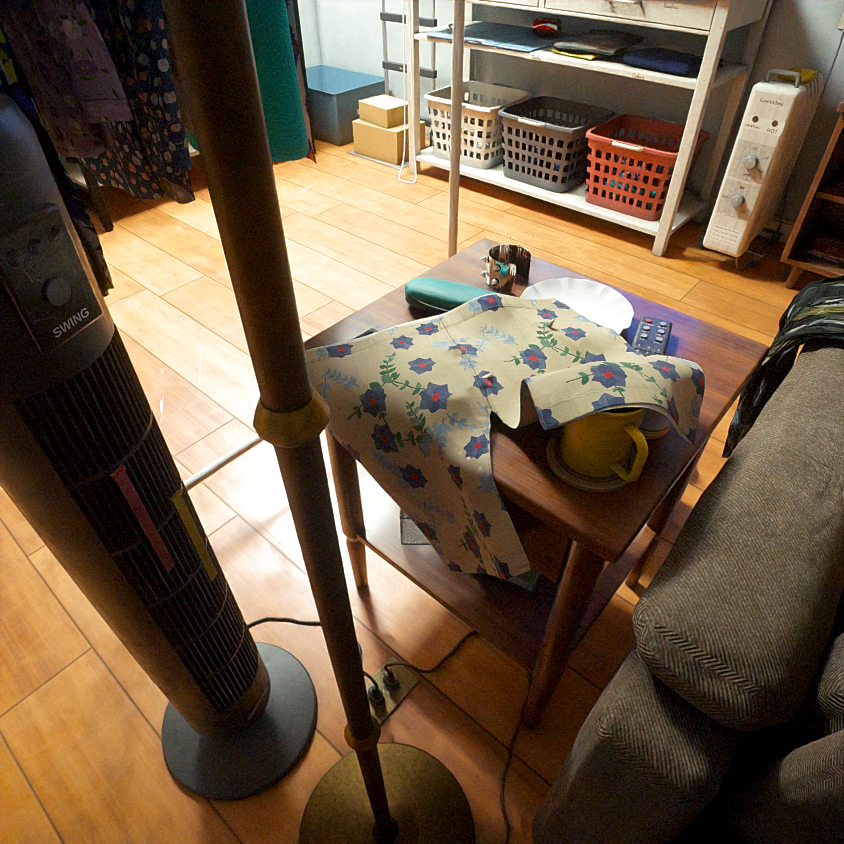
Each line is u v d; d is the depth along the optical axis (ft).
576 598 2.240
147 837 2.907
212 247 7.574
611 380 1.897
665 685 1.682
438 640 3.690
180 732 3.213
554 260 7.244
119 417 1.638
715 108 7.342
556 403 1.865
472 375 2.304
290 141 2.639
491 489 2.078
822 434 2.076
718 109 7.325
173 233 7.892
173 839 2.902
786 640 1.531
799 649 1.530
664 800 1.570
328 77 11.295
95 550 1.800
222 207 0.647
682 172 6.586
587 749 1.755
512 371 2.402
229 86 0.562
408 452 2.318
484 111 8.015
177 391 5.473
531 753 3.201
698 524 1.893
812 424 2.116
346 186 8.997
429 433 2.209
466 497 2.180
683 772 1.527
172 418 5.203
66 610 3.839
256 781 3.054
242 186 0.627
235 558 4.139
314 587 1.197
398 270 7.082
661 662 1.593
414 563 3.330
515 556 2.094
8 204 1.181
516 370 2.415
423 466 2.326
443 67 9.668
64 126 2.198
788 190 7.279
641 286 6.789
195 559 2.169
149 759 3.179
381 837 2.742
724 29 5.605
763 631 1.546
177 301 6.625
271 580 4.010
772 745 1.807
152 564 1.961
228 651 2.602
